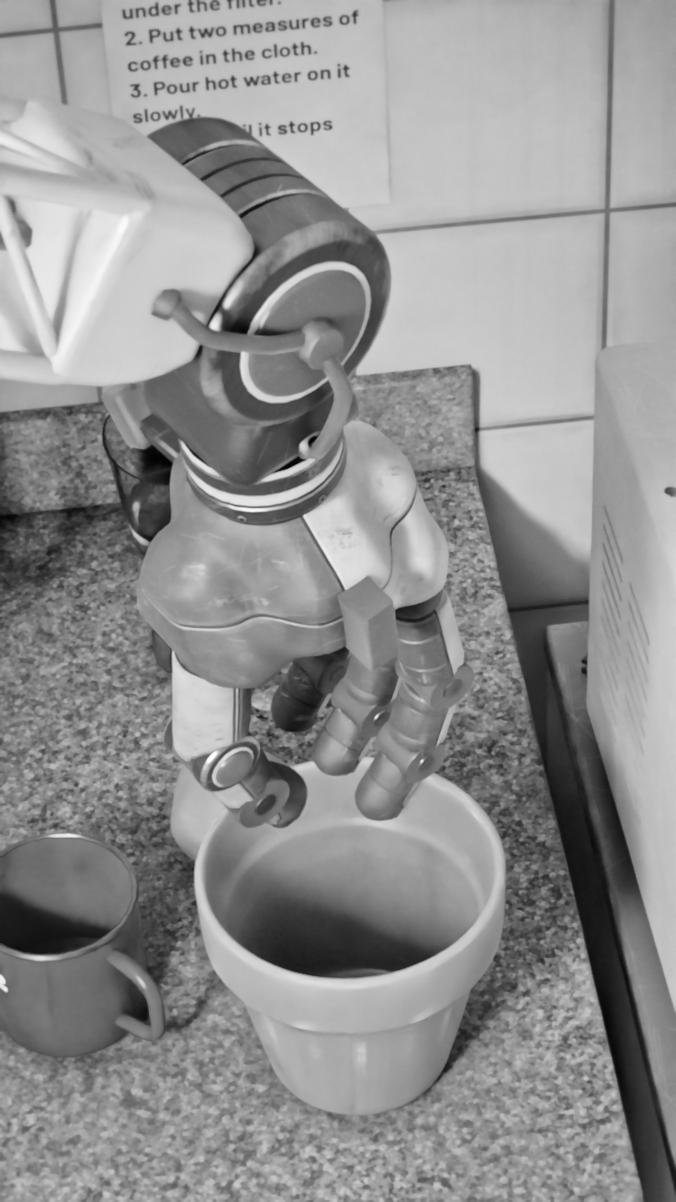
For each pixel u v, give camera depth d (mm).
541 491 1677
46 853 1329
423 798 1280
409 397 1600
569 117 1496
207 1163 1269
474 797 1439
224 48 1440
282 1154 1272
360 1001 1186
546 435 1647
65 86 1445
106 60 1436
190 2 1419
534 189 1526
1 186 775
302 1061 1250
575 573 1726
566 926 1370
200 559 992
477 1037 1320
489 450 1650
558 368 1614
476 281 1564
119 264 825
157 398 961
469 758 1461
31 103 847
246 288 867
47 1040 1309
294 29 1437
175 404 954
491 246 1549
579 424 1644
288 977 1184
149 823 1434
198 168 893
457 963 1197
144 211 821
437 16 1444
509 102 1485
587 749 1505
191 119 913
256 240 870
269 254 867
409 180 1512
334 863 1308
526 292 1574
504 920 1375
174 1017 1336
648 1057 1347
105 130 853
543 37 1460
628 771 1399
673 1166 1299
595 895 1493
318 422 946
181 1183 1261
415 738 1107
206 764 1069
